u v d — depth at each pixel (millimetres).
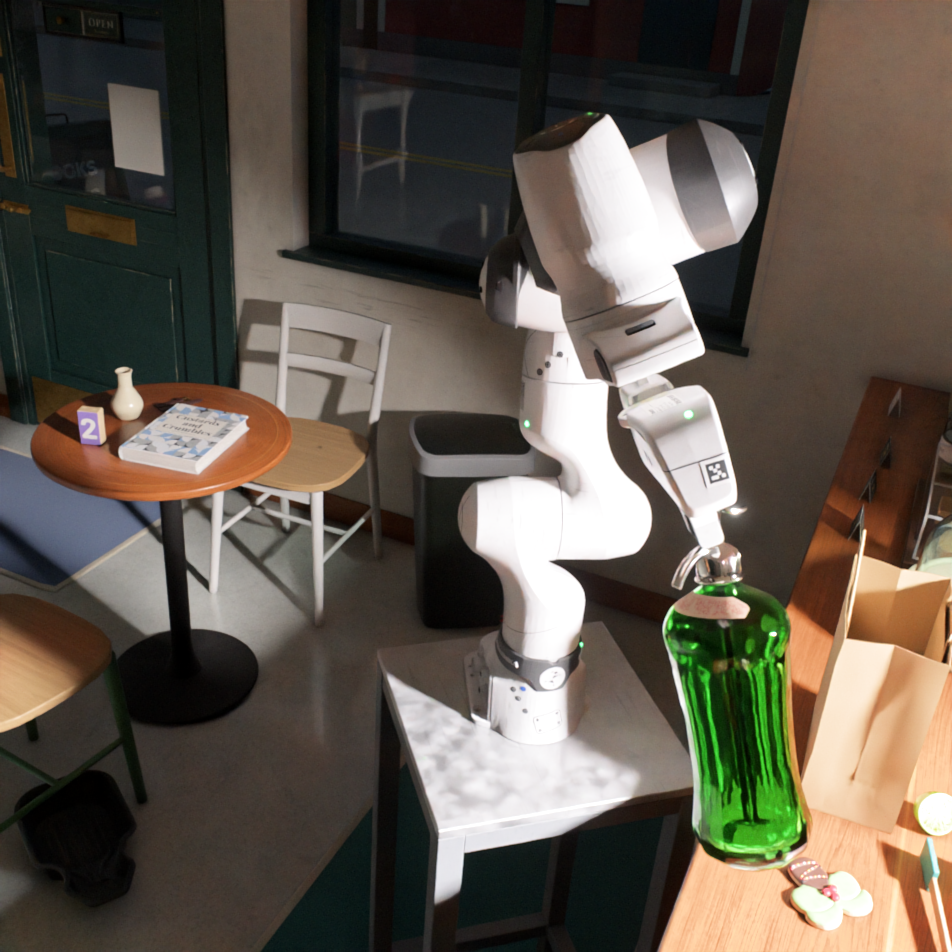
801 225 2588
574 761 1476
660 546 3127
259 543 3481
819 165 2515
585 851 2415
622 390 847
